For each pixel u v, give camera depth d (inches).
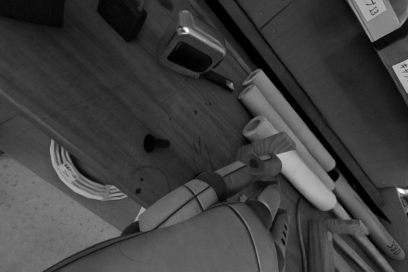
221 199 3.95
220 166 10.62
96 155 6.88
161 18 12.13
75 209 32.39
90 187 26.34
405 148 22.64
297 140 14.68
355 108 21.98
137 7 8.36
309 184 13.35
